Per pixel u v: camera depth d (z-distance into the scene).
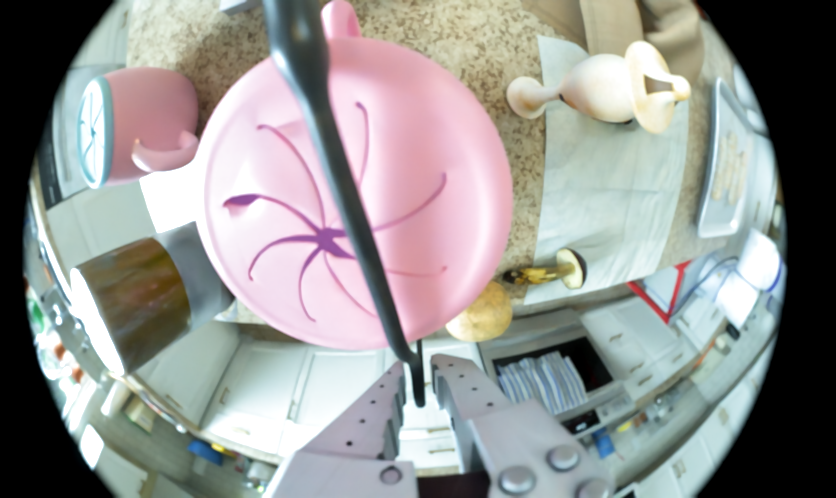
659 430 0.654
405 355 0.063
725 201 0.128
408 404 1.030
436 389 0.082
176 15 0.060
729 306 0.251
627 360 0.910
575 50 0.093
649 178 0.133
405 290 0.058
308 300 0.060
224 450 0.755
